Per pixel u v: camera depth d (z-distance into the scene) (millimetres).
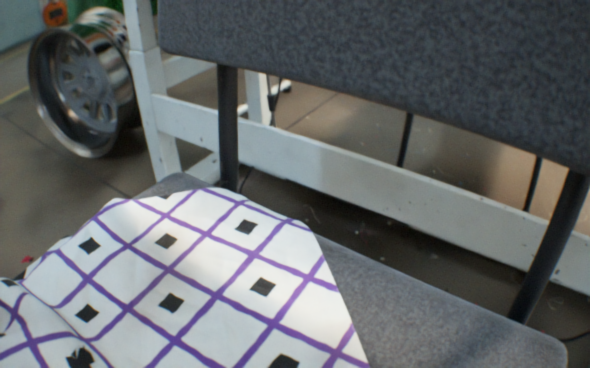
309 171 708
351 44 233
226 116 382
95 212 1087
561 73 164
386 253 931
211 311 272
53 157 1351
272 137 719
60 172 1266
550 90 171
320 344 248
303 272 299
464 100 204
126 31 1186
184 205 367
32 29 3104
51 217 1072
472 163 1216
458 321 254
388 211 649
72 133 1375
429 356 234
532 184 953
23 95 1941
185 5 302
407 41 211
